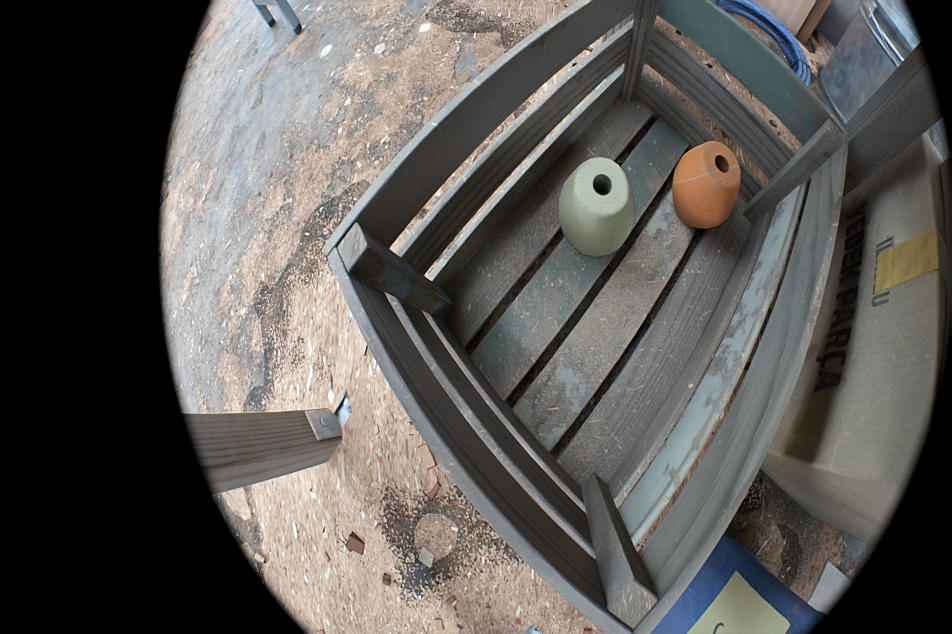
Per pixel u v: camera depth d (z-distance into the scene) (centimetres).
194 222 40.3
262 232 39.4
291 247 38.6
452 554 26.7
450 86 48.0
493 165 29.2
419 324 24.7
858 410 14.7
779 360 16.3
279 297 35.8
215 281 35.9
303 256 38.1
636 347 35.1
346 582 22.9
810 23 53.9
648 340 34.2
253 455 15.2
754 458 13.0
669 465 21.1
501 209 36.5
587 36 28.1
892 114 15.7
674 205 38.0
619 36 33.7
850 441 13.9
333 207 40.8
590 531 19.4
